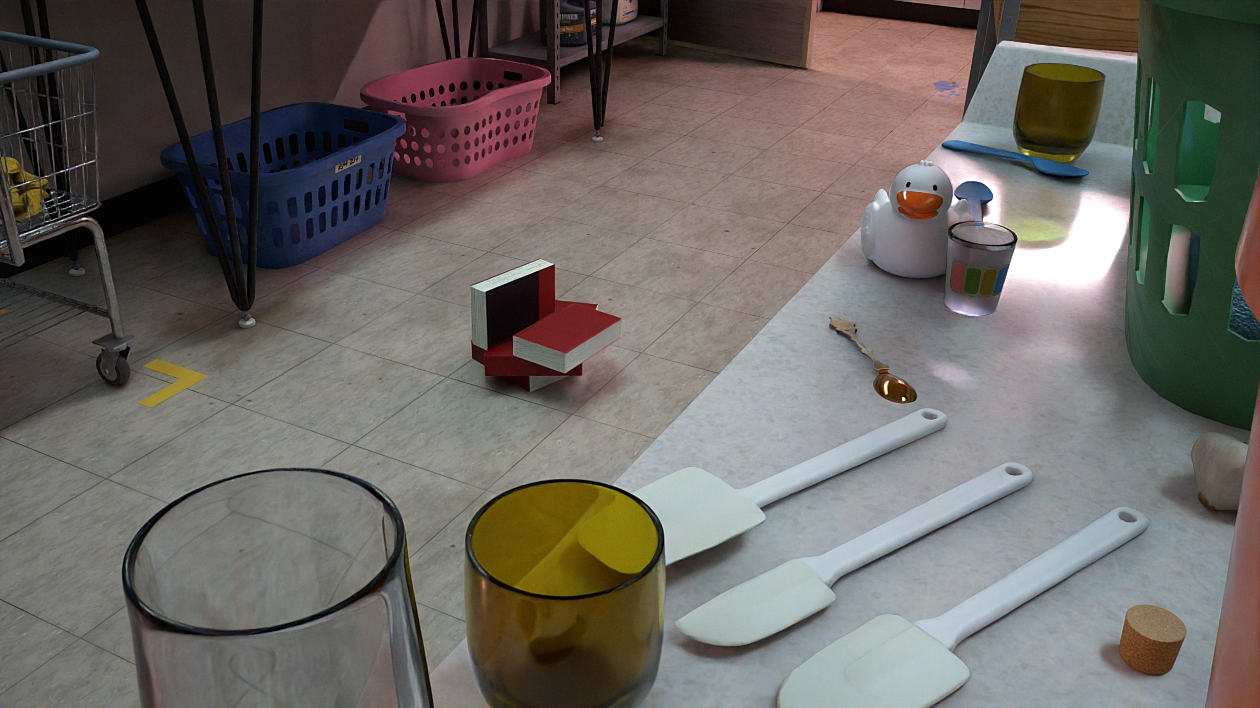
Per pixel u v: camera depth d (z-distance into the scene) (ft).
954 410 2.287
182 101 10.280
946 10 18.749
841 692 1.551
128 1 9.533
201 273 9.297
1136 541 1.915
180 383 7.691
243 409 7.415
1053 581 1.785
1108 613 1.750
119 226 9.974
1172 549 1.898
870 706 1.531
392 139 9.942
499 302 7.536
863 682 1.561
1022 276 2.894
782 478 2.002
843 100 14.496
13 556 6.027
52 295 7.631
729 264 9.726
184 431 7.161
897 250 2.816
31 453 6.899
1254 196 0.896
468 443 7.117
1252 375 2.179
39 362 7.906
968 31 18.409
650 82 15.059
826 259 9.874
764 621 1.663
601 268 9.584
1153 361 2.355
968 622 1.682
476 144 12.469
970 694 1.591
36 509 6.399
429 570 6.008
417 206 10.775
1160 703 1.584
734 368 2.422
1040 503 2.006
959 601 1.767
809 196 11.285
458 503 6.548
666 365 8.089
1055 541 1.909
